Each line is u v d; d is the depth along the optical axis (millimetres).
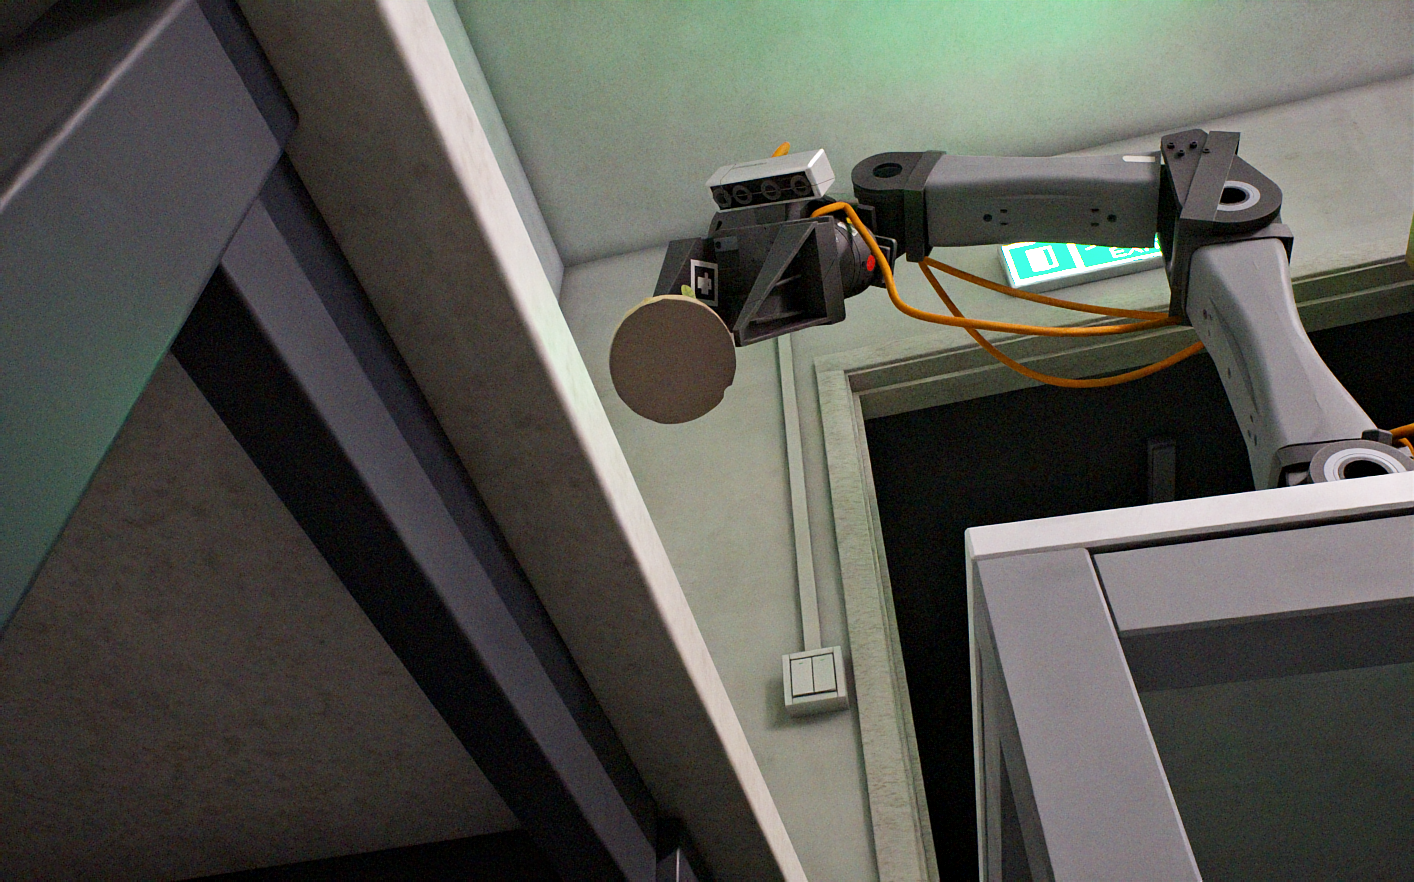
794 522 1839
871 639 1632
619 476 366
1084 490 3453
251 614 386
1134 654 372
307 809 471
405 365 311
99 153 189
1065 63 2327
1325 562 372
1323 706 461
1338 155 2217
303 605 383
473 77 2250
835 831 1444
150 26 212
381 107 263
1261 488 629
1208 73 2348
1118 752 333
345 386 275
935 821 4771
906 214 865
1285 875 559
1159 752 482
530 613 369
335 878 489
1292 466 585
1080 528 398
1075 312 2048
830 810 1467
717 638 1721
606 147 2435
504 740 351
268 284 249
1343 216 2079
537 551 367
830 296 736
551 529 360
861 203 884
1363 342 3087
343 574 298
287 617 387
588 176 2481
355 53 254
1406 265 1958
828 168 763
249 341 246
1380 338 3079
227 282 236
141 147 200
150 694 415
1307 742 479
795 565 1789
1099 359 2085
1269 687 451
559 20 2247
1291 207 2136
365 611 308
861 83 2348
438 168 274
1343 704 460
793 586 1759
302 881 492
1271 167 2243
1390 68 2348
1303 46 2312
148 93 206
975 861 5011
